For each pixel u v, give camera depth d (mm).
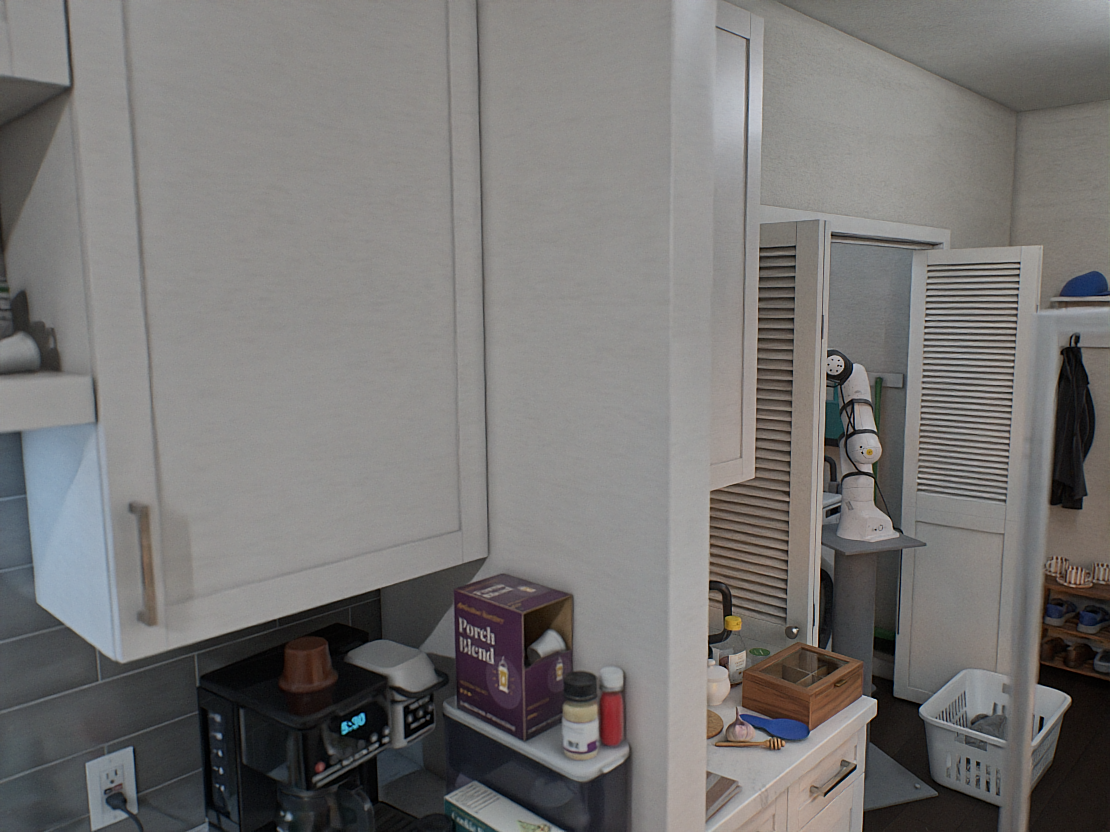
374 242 1281
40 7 943
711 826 1497
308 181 1196
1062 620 4112
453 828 1330
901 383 3947
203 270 1102
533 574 1423
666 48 1139
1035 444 846
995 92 3839
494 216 1400
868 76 3096
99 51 989
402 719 1336
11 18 925
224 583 1157
